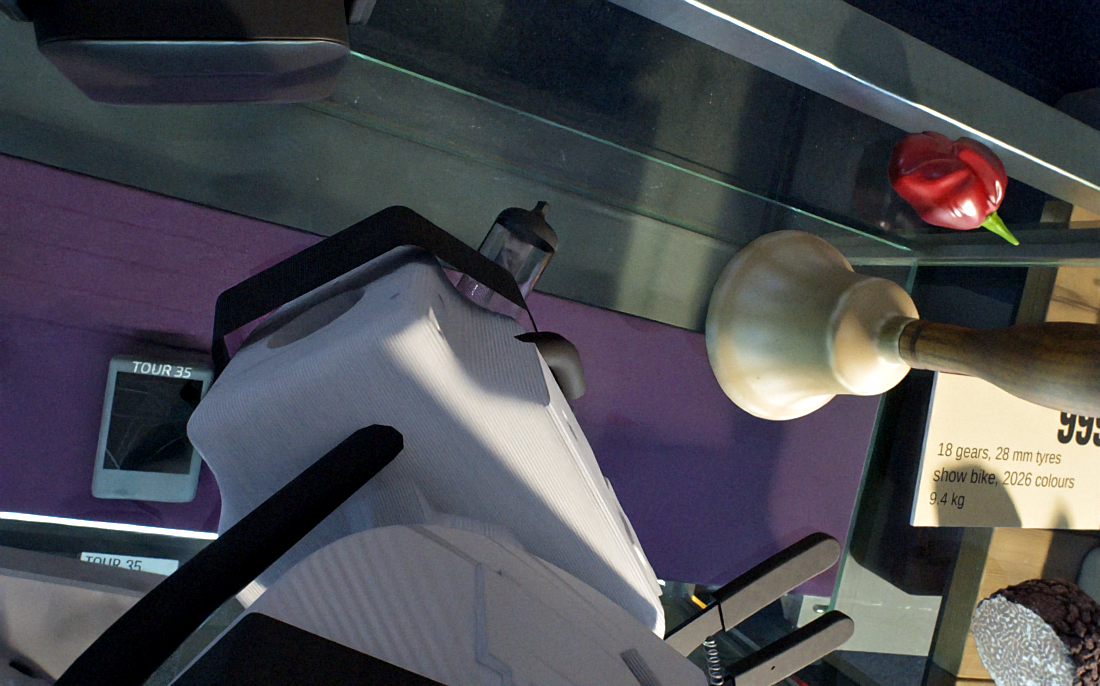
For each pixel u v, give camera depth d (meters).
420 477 0.091
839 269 0.294
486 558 0.077
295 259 0.110
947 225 0.330
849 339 0.269
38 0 0.161
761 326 0.296
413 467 0.091
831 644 0.344
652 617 0.104
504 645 0.066
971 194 0.315
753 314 0.299
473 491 0.093
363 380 0.086
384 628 0.060
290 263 0.110
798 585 0.333
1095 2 1.763
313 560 0.061
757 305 0.298
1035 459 0.390
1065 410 0.207
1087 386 0.196
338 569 0.062
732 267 0.308
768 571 0.326
